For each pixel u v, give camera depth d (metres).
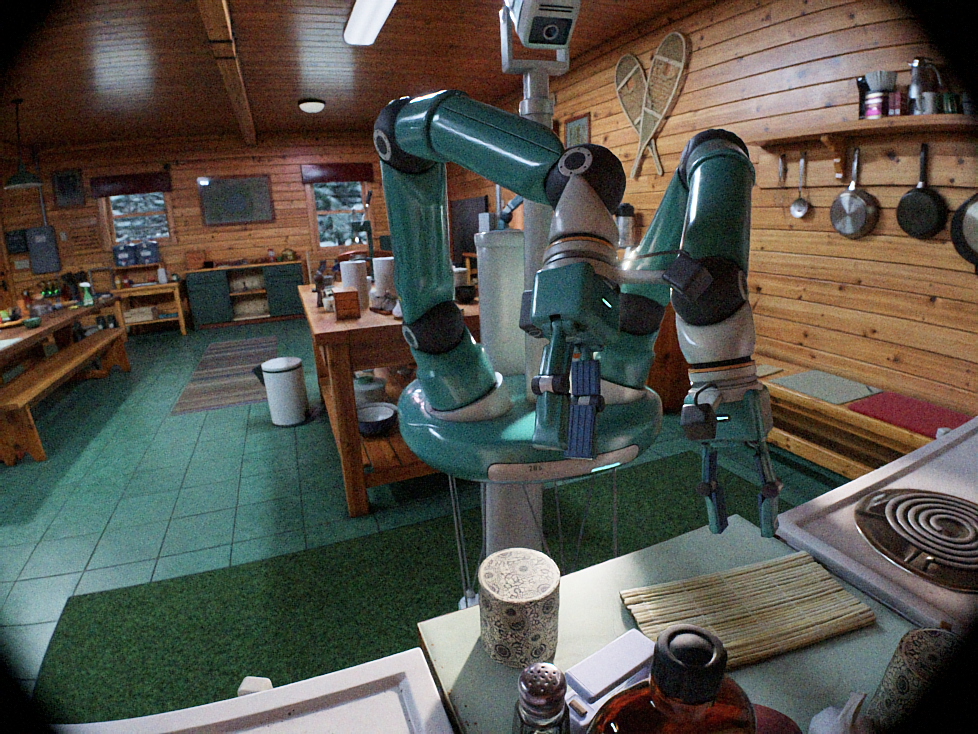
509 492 1.193
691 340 0.467
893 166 2.019
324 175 7.076
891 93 1.795
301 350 5.321
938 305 1.954
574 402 0.411
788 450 2.370
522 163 0.442
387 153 0.597
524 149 0.440
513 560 0.465
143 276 6.586
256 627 1.582
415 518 2.205
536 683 0.317
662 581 0.533
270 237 7.107
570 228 0.396
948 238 1.863
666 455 2.680
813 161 2.395
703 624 0.457
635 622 0.478
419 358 0.843
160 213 6.550
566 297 0.373
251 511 2.293
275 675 1.393
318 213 7.359
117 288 6.026
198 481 2.581
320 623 1.605
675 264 0.349
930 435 1.717
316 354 3.560
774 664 0.410
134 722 0.354
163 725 0.355
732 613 0.467
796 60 2.370
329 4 2.845
